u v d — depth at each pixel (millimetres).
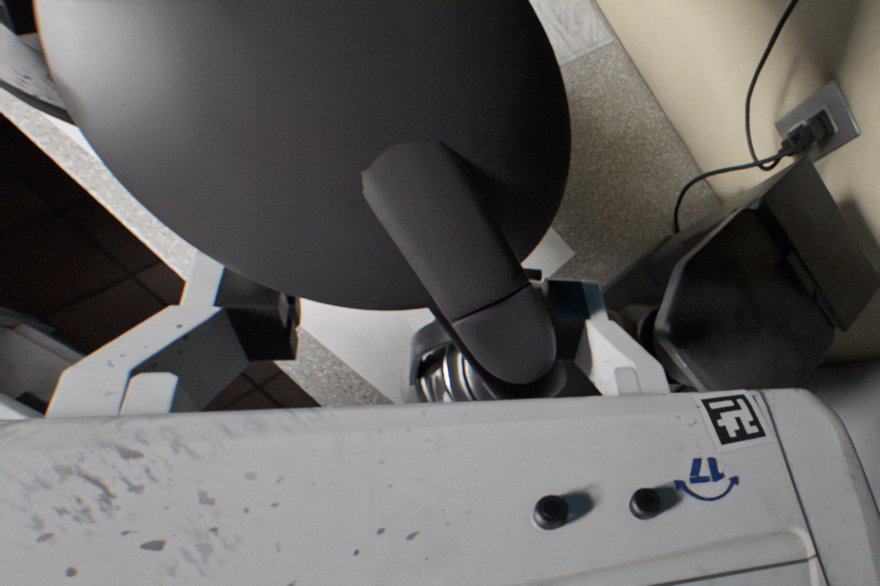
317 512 81
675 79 765
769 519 115
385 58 94
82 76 80
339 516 82
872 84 591
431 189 103
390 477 88
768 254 514
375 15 92
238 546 75
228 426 83
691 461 115
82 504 71
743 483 117
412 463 91
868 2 539
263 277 101
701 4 659
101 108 82
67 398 83
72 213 1055
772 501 118
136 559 70
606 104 762
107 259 1080
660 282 727
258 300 106
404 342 606
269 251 99
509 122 111
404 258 110
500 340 123
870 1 537
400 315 604
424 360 363
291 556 77
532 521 94
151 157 86
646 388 131
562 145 123
